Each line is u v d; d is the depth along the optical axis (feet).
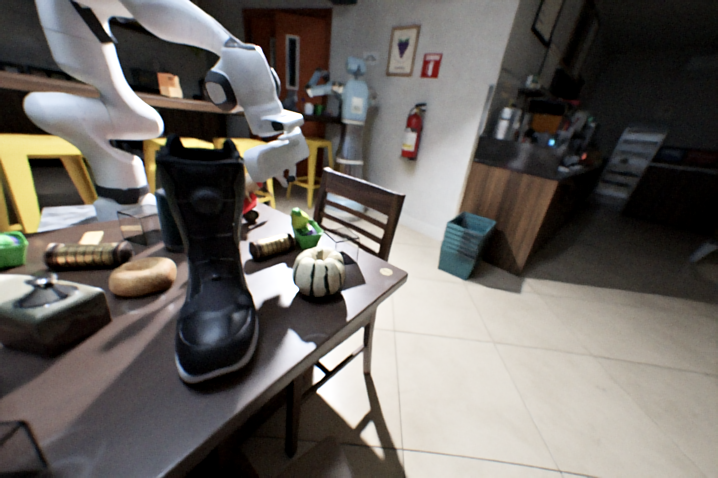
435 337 5.167
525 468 3.405
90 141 2.544
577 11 9.770
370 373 4.260
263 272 2.189
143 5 1.977
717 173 15.513
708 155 15.565
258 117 2.017
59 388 1.241
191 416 1.181
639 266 9.836
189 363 1.205
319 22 10.626
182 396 1.249
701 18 12.179
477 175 8.002
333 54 10.702
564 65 10.920
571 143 11.729
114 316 1.610
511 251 7.791
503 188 7.585
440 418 3.774
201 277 1.465
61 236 2.288
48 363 1.335
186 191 1.278
